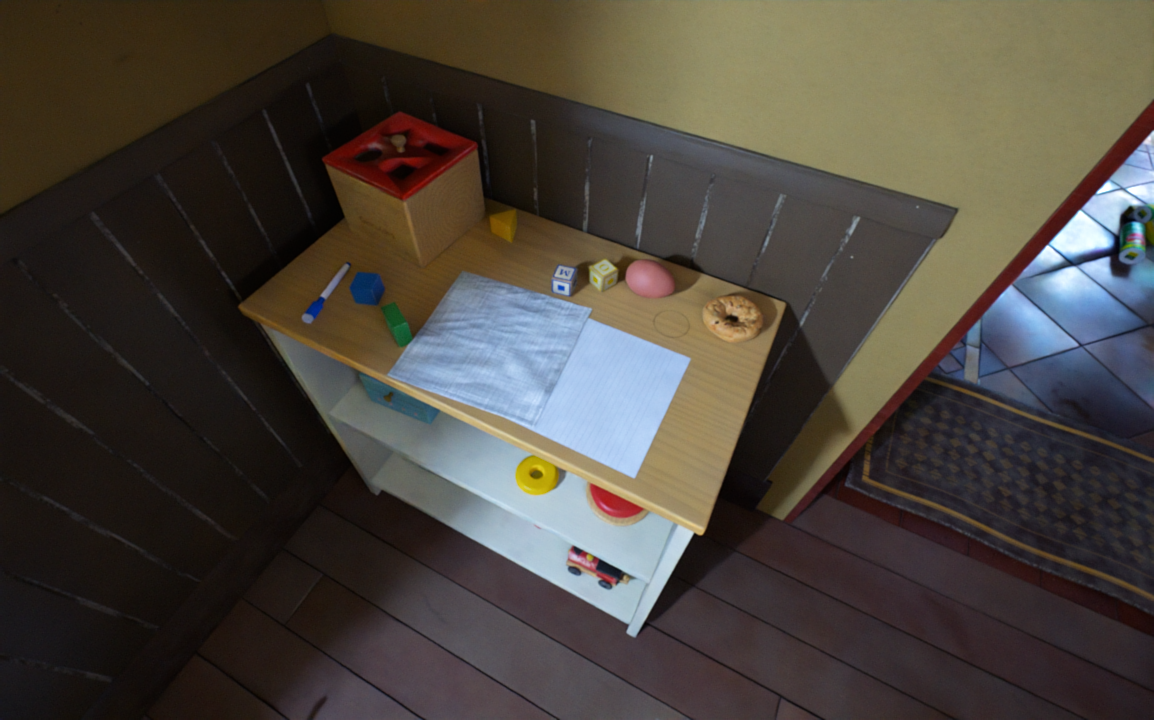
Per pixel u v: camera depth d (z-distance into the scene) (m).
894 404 0.946
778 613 1.257
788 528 1.379
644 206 0.881
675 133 0.767
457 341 0.809
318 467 1.332
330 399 1.090
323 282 0.880
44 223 0.659
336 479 1.422
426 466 1.043
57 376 0.739
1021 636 1.238
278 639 1.204
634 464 0.694
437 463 1.036
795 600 1.275
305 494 1.326
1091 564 1.334
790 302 0.881
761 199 0.776
